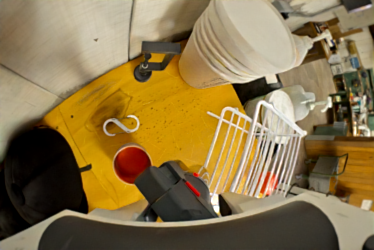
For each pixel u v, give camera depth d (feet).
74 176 0.836
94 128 1.062
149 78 1.165
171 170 0.355
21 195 0.370
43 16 0.230
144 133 1.206
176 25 0.988
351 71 8.346
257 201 0.198
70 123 0.984
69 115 0.981
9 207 0.377
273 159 5.815
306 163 6.801
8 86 0.307
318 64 8.817
